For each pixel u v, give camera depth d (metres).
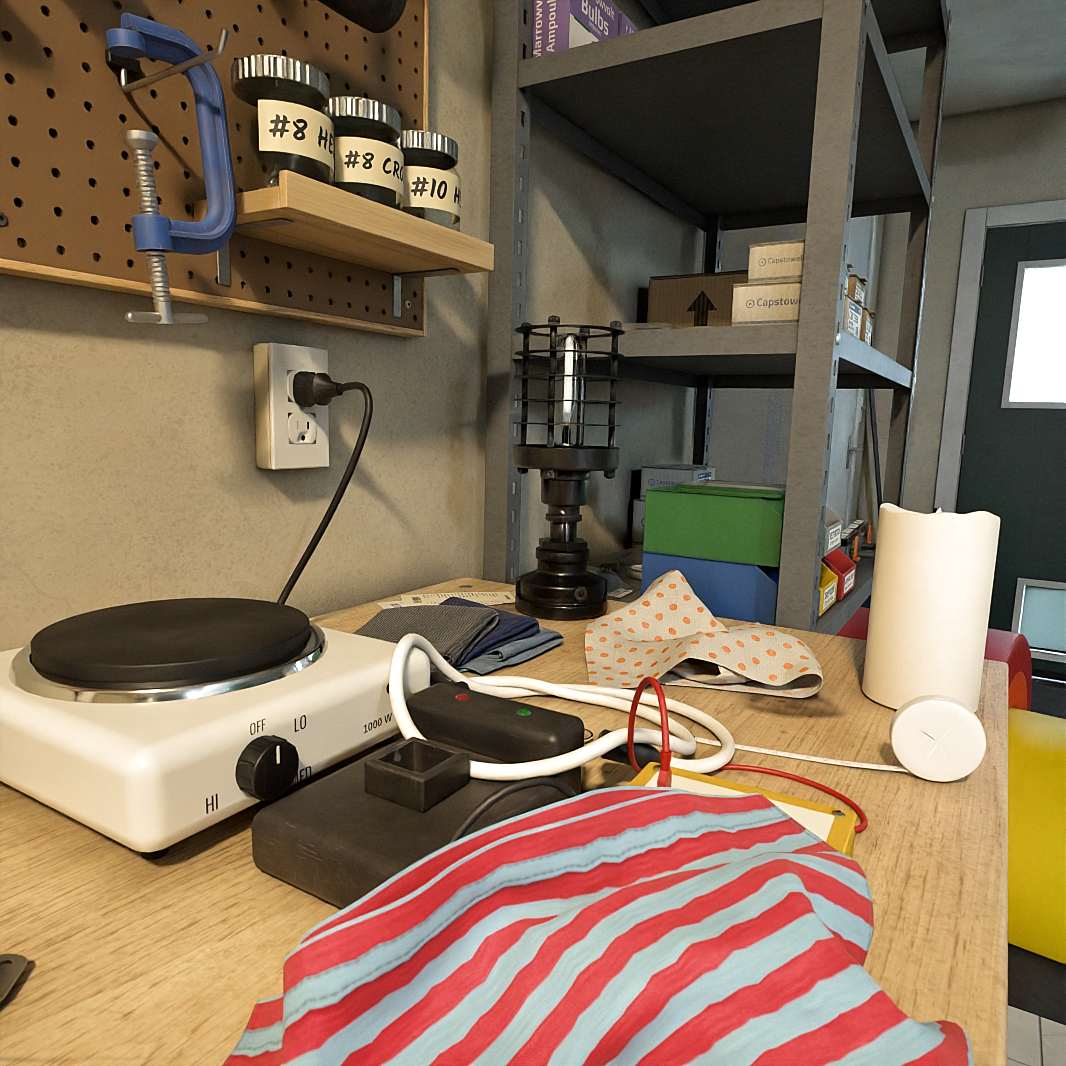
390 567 0.911
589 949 0.229
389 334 0.869
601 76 0.966
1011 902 1.700
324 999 0.213
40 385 0.563
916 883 0.356
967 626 0.549
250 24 0.649
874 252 3.428
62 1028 0.260
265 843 0.340
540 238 1.115
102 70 0.552
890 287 3.667
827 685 0.625
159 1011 0.268
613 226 1.305
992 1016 0.276
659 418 1.562
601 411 1.337
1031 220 3.344
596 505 1.359
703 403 1.674
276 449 0.718
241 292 0.668
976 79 3.098
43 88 0.521
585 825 0.262
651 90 1.003
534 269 1.110
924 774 0.458
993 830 0.405
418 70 0.827
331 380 0.723
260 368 0.712
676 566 0.925
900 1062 0.201
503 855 0.246
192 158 0.617
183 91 0.605
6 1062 0.246
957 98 3.280
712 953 0.218
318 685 0.417
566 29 0.938
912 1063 0.200
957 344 3.541
